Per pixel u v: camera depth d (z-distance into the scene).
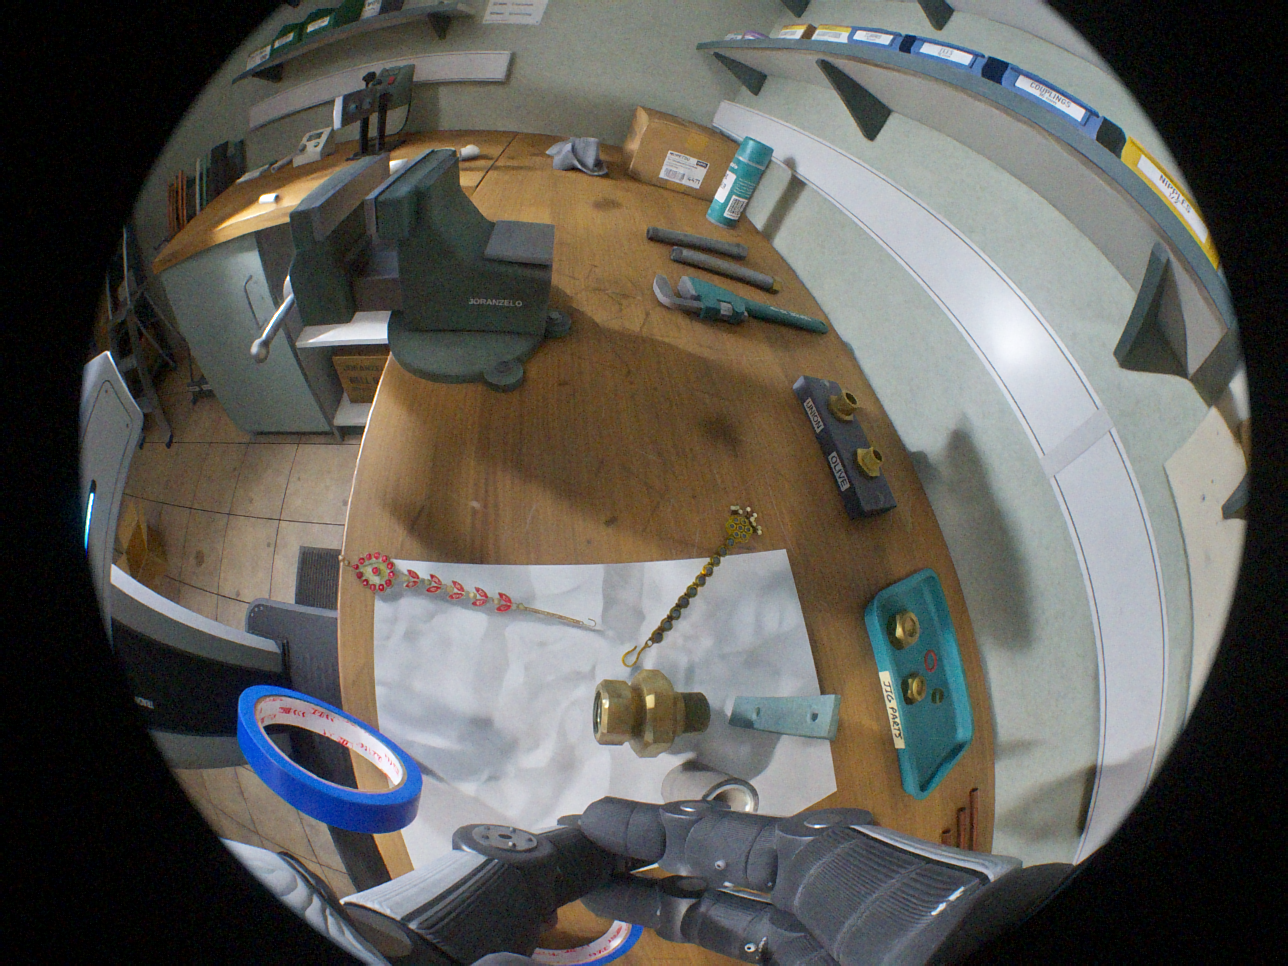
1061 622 0.201
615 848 0.061
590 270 0.404
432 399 0.244
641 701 0.158
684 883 0.054
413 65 0.374
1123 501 0.137
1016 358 0.260
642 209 0.577
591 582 0.217
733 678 0.211
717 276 0.506
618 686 0.163
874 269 0.477
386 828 0.055
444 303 0.231
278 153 0.378
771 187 0.693
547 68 0.600
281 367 0.597
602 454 0.273
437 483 0.214
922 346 0.415
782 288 0.574
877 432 0.435
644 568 0.235
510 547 0.212
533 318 0.268
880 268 0.466
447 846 0.091
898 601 0.290
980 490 0.337
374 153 0.464
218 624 0.223
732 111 0.736
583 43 0.552
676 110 0.801
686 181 0.696
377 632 0.150
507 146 0.646
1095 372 0.182
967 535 0.349
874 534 0.331
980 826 0.147
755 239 0.687
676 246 0.476
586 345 0.330
